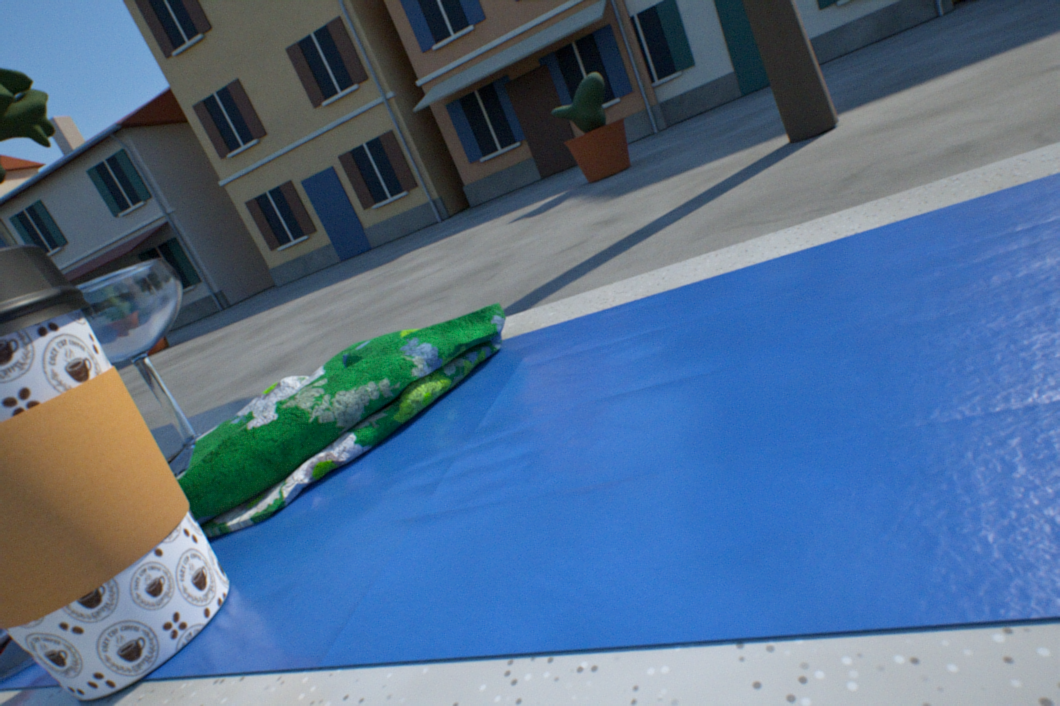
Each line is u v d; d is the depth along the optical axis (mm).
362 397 345
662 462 215
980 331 212
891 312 250
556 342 393
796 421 206
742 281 359
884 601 131
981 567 129
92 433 210
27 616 202
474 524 227
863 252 325
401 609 196
